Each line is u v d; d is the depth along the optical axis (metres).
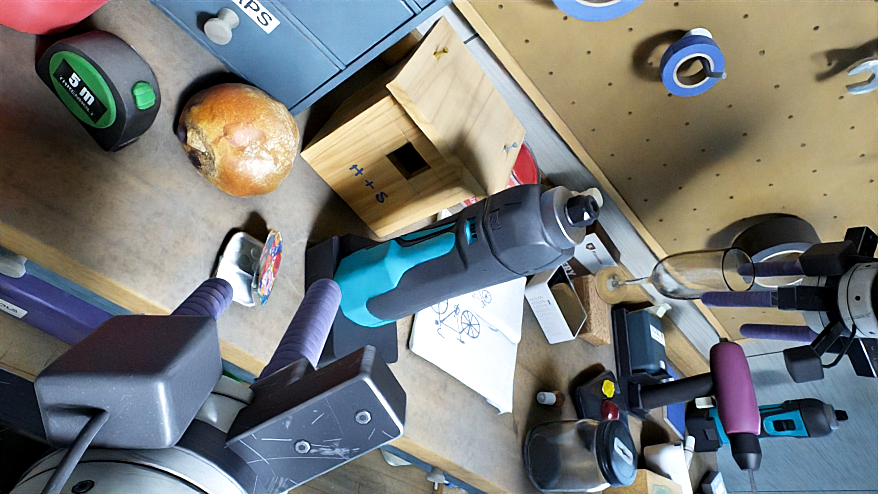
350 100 0.594
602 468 0.617
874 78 0.556
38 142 0.373
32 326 0.875
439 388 0.604
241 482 0.146
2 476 0.151
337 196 0.572
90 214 0.385
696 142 0.710
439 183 0.523
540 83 0.682
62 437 0.134
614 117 0.702
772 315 0.976
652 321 0.978
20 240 0.358
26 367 0.854
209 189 0.461
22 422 0.149
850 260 0.494
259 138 0.447
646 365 0.931
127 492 0.125
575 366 0.851
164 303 0.405
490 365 0.665
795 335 0.568
